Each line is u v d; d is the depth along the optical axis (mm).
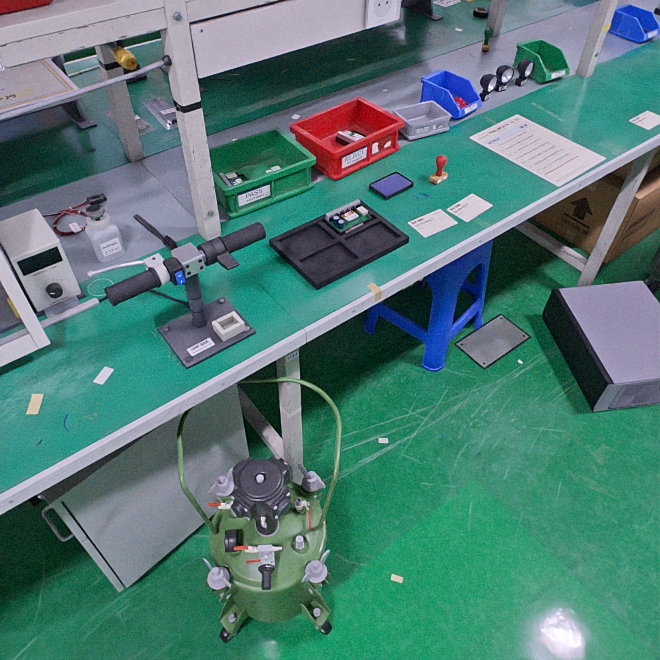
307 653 1469
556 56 1884
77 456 940
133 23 931
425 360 2070
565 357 2098
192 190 1231
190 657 1458
